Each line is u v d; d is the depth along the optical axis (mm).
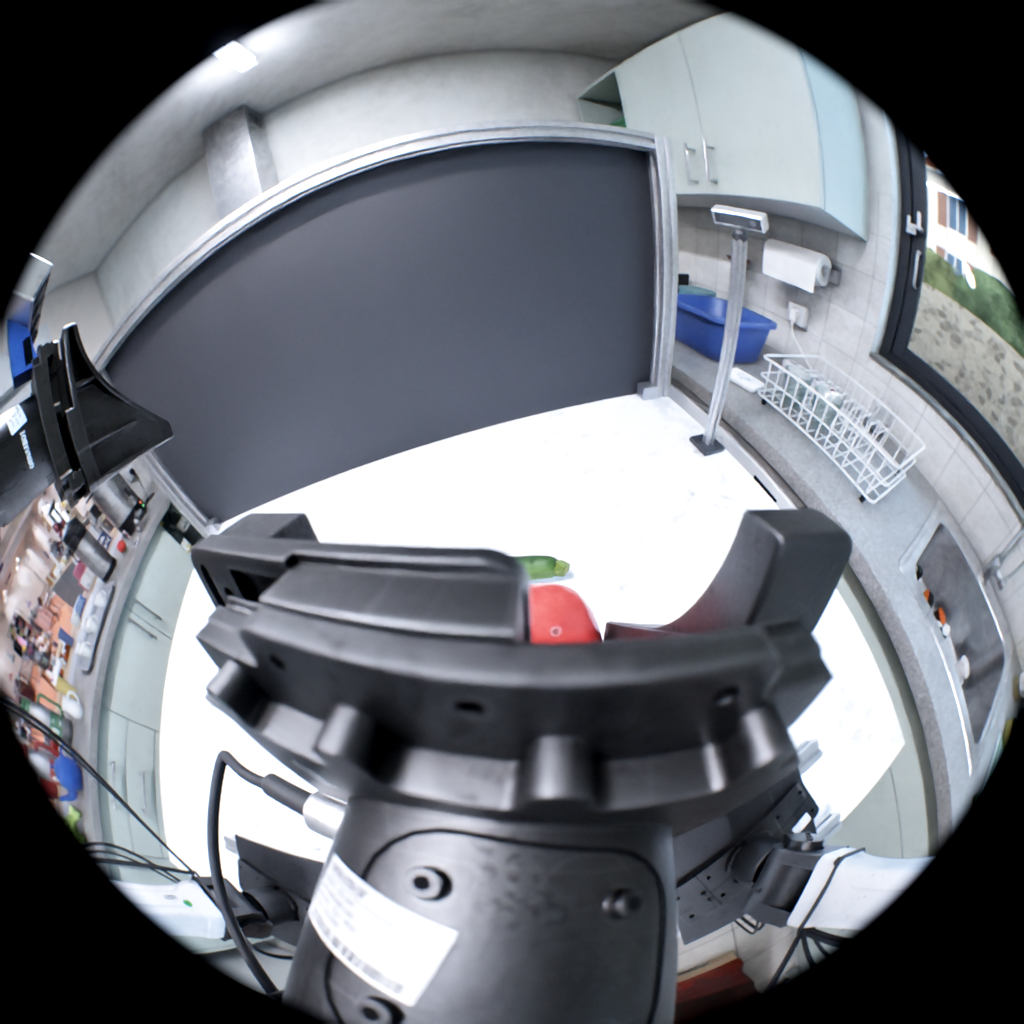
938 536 264
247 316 390
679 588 411
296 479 694
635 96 356
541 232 440
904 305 245
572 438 668
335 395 582
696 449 594
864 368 479
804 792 144
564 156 318
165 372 363
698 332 765
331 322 472
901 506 324
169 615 788
